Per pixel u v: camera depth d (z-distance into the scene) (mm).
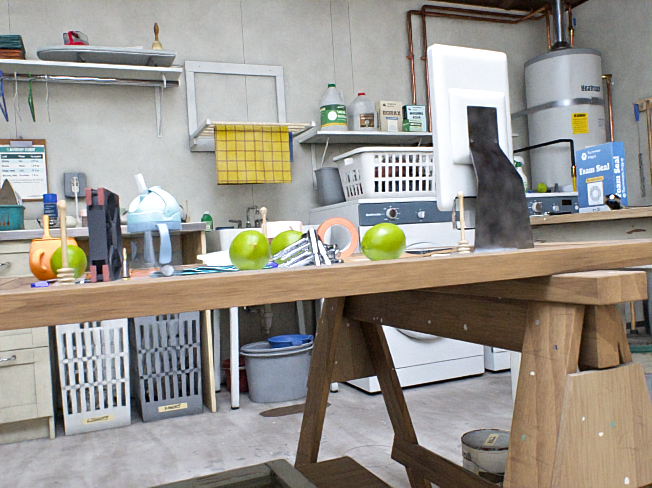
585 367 916
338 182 3440
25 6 3109
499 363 3265
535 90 3983
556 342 830
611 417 818
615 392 823
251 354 2956
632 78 3959
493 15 4272
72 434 2645
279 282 688
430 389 3032
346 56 3815
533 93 4004
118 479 2078
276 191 3612
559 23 4038
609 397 818
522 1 4403
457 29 4150
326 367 1469
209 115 3466
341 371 1582
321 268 709
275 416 2722
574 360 810
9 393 2531
